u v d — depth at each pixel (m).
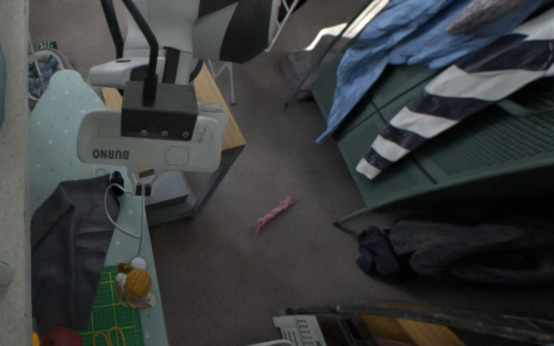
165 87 0.269
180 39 0.332
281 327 1.322
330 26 2.106
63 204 0.712
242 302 1.440
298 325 1.189
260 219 1.557
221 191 1.663
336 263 1.490
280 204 1.594
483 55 1.083
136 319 0.630
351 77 1.365
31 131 0.824
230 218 1.602
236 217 1.603
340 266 1.484
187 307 1.442
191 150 0.394
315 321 1.100
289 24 2.140
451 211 1.545
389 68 1.288
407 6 1.165
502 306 1.430
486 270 1.258
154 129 0.262
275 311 1.418
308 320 1.133
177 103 0.253
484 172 1.111
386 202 1.262
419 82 1.211
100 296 0.650
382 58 1.264
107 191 0.744
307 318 1.137
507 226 1.248
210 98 0.970
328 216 1.585
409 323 0.937
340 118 1.463
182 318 1.424
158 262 1.527
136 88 0.267
